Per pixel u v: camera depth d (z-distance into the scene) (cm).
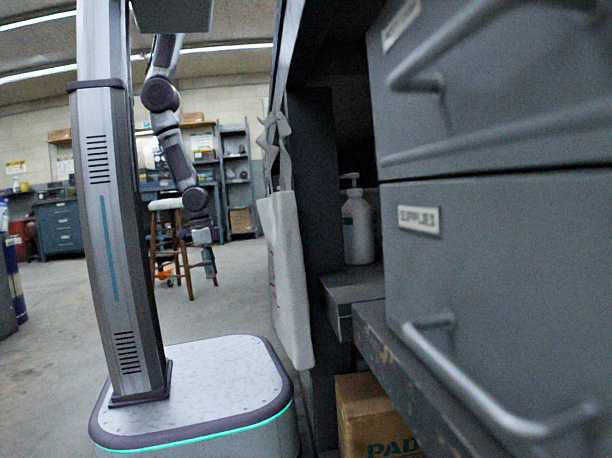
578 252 12.3
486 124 17.4
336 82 88.5
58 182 460.8
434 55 15.0
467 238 20.5
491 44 15.9
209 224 96.1
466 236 20.6
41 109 486.3
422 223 26.5
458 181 21.0
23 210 497.1
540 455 14.2
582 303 12.2
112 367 63.8
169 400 65.6
